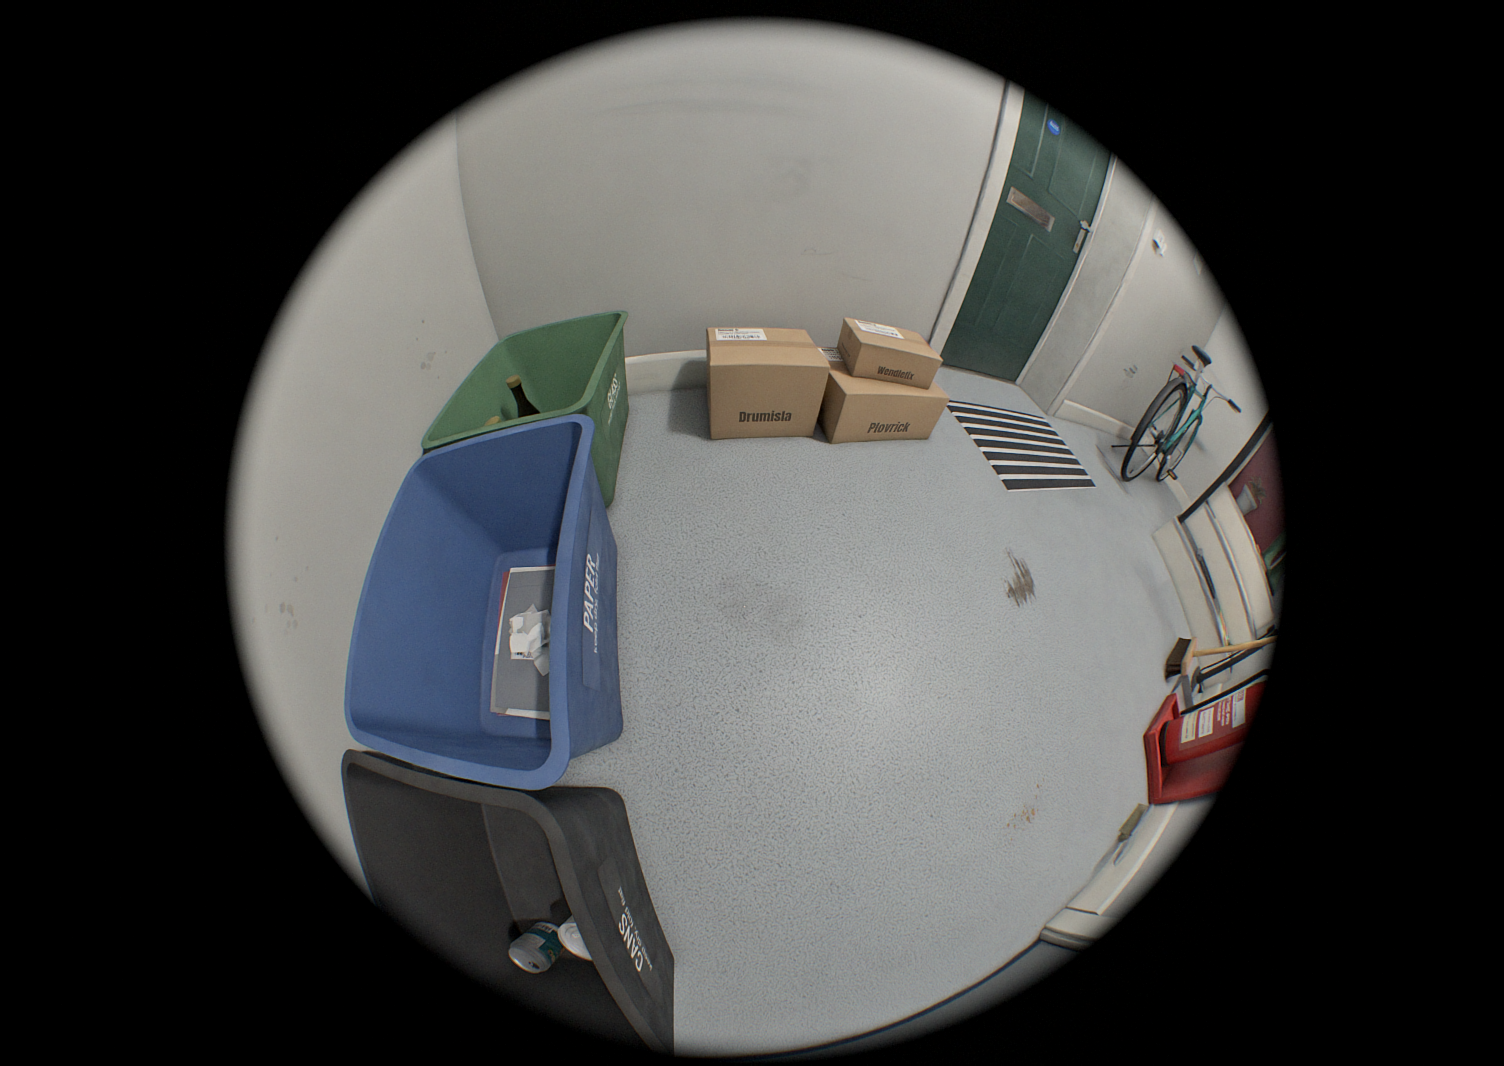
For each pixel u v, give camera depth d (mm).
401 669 256
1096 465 1026
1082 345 823
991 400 1112
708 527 648
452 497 420
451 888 130
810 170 408
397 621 271
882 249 596
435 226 217
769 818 380
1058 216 464
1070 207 395
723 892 301
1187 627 565
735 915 276
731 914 277
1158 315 497
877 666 523
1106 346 776
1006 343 1096
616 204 419
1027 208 491
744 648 528
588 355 691
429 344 350
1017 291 844
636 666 494
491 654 460
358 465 234
